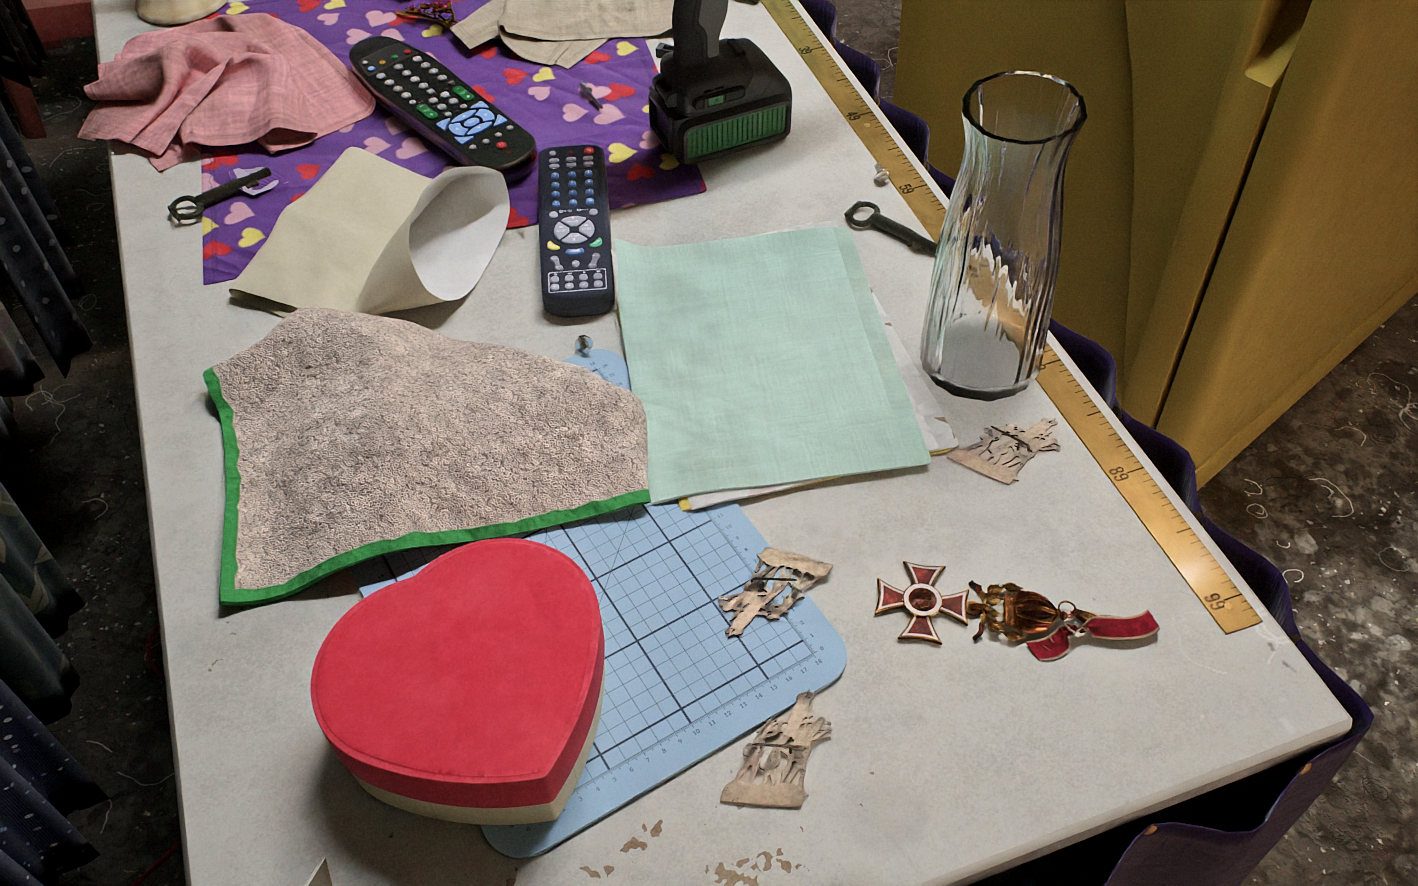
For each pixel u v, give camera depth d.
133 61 1.037
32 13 2.181
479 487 0.759
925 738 0.676
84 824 1.493
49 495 1.806
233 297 0.903
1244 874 0.843
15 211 1.356
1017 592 0.727
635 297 0.883
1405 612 1.647
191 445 0.816
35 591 1.097
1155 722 0.681
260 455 0.803
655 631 0.717
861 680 0.699
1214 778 0.664
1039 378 0.839
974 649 0.710
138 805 1.507
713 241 0.925
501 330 0.878
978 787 0.658
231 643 0.721
